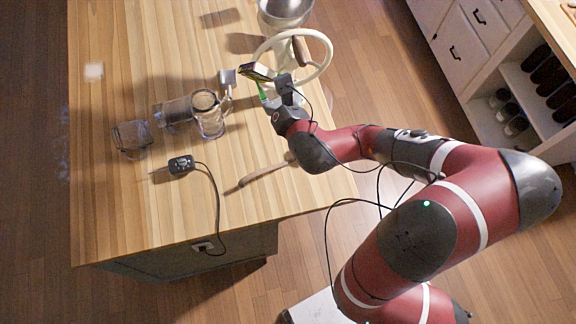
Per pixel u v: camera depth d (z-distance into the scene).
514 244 2.100
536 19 1.631
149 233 1.188
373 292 0.601
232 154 1.310
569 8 1.621
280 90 0.856
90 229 1.190
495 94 2.228
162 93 1.411
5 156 2.265
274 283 1.987
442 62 2.425
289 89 0.862
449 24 2.268
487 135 2.233
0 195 2.162
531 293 1.991
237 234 1.372
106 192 1.242
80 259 1.150
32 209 2.131
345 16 2.796
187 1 1.611
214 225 1.203
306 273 2.012
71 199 1.230
